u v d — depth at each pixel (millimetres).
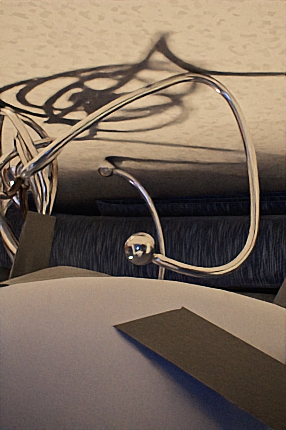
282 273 303
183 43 210
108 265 337
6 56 228
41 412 57
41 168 220
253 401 57
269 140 274
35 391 59
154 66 225
